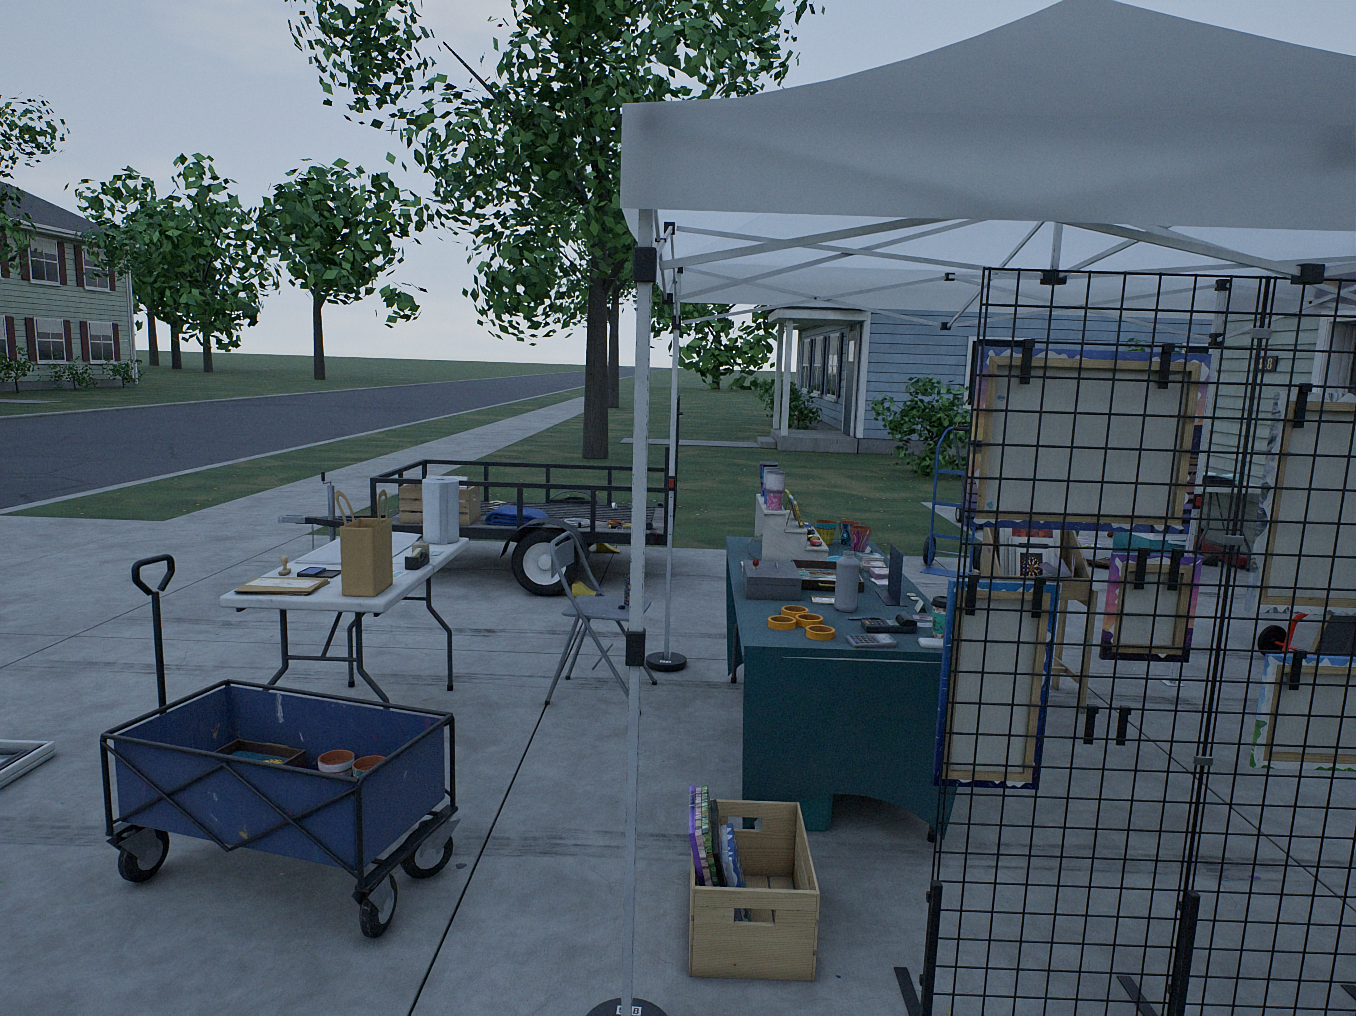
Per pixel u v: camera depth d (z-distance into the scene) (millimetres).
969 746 2150
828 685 2916
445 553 4079
